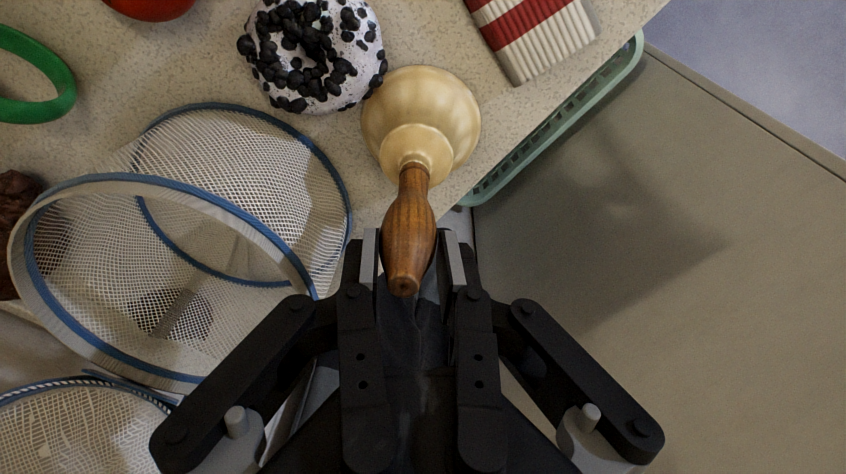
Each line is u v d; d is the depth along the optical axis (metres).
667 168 0.701
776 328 0.447
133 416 0.393
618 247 0.689
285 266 0.226
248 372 0.119
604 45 0.261
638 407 0.121
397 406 0.116
